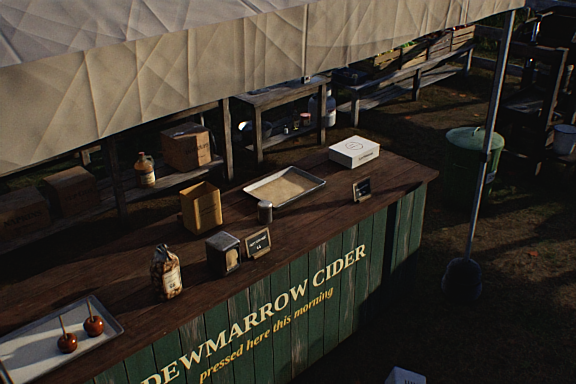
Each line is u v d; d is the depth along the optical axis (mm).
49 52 1274
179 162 4780
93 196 4300
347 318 3190
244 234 2688
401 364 3134
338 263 2913
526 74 5216
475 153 4224
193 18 1527
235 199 2980
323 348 3129
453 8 2345
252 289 2496
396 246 3286
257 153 5108
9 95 1233
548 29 4819
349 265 2997
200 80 1599
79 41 1329
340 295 3045
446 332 3338
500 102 4868
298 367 3011
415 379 1429
